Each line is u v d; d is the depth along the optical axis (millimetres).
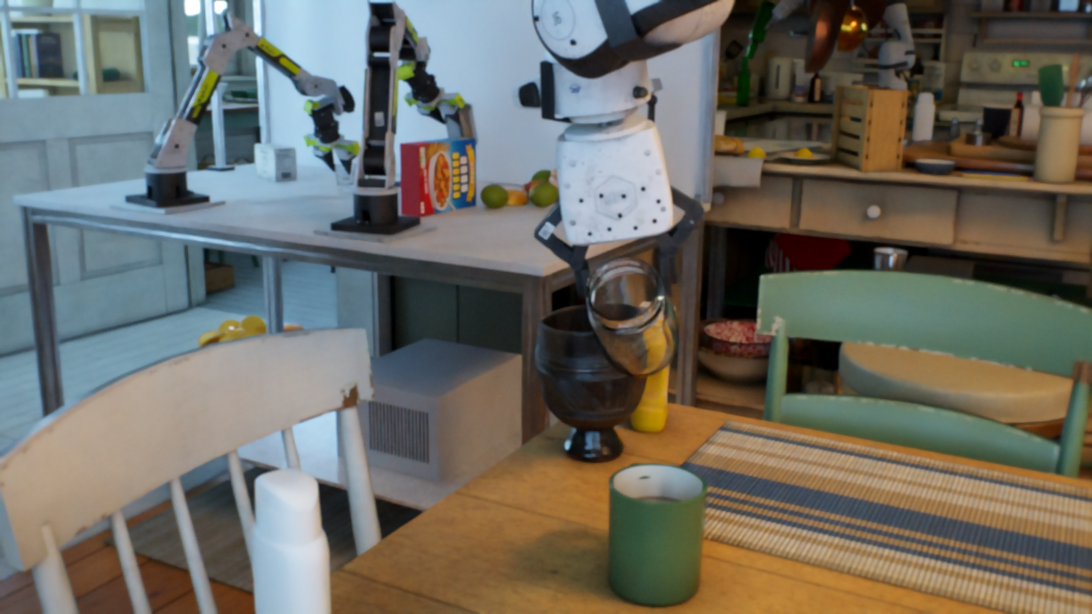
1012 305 1253
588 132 913
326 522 2622
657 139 917
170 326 4365
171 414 909
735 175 2681
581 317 1167
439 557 916
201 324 4401
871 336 1333
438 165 2399
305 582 656
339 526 2601
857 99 2588
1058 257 2518
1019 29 5082
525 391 1974
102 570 2384
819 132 4004
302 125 3244
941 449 1289
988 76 5042
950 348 1290
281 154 2886
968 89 5129
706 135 2604
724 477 1088
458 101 2485
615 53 747
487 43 2872
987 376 1429
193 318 4492
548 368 1084
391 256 2062
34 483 764
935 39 5199
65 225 2518
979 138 2616
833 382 3155
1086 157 2488
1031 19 5049
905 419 1312
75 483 804
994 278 4422
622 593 848
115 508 839
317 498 663
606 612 832
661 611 835
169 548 2477
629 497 825
